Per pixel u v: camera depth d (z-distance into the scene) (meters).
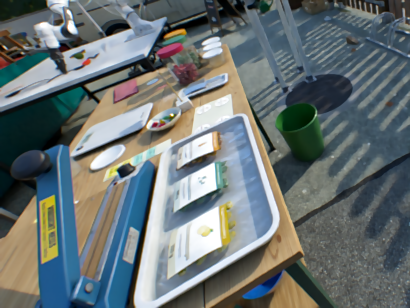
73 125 2.850
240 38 4.002
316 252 1.081
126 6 2.302
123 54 1.900
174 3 4.966
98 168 0.645
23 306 0.342
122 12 2.258
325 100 1.995
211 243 0.367
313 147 1.452
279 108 2.069
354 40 2.729
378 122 1.641
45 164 0.356
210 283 0.353
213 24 4.484
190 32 5.288
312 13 4.047
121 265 0.371
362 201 1.219
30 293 0.356
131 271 0.383
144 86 1.075
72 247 0.339
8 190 2.089
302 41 3.199
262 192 0.455
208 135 0.598
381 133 1.555
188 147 0.574
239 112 0.707
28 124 2.344
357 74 2.200
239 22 4.909
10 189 2.094
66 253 0.328
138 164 0.626
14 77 2.435
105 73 1.730
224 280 0.352
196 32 5.146
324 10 4.101
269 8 5.100
